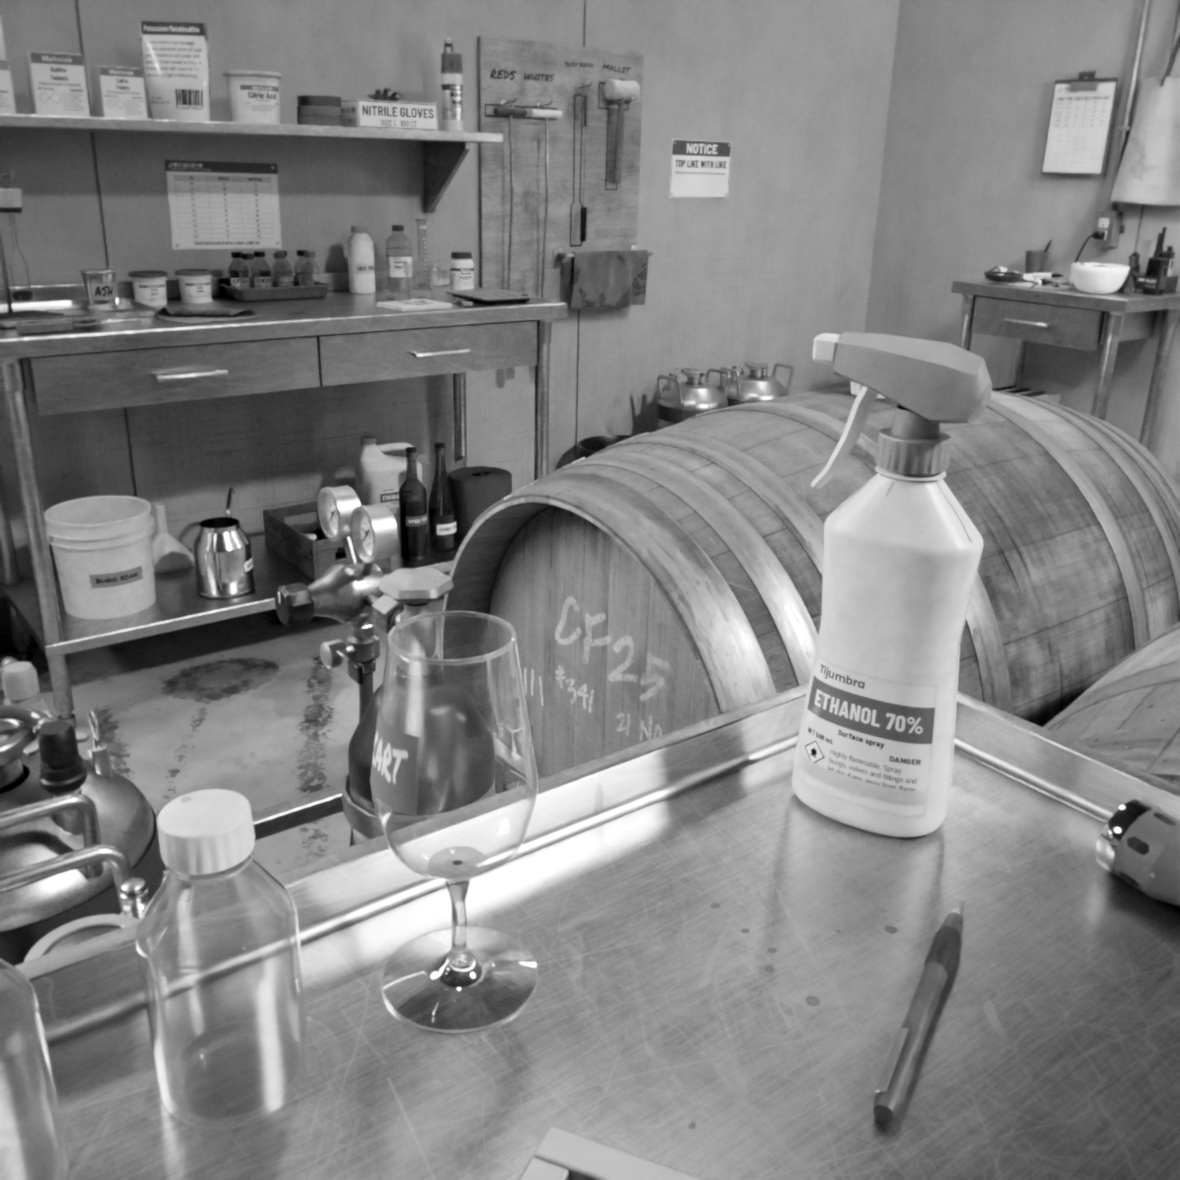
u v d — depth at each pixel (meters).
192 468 3.091
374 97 2.920
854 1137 0.386
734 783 0.609
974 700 0.649
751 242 4.104
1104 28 3.611
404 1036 0.426
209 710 2.665
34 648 2.974
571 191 3.546
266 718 2.634
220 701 2.710
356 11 2.985
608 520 1.118
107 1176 0.363
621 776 0.574
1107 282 3.371
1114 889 0.525
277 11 2.863
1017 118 3.914
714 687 1.031
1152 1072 0.416
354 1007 0.440
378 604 0.996
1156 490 1.490
